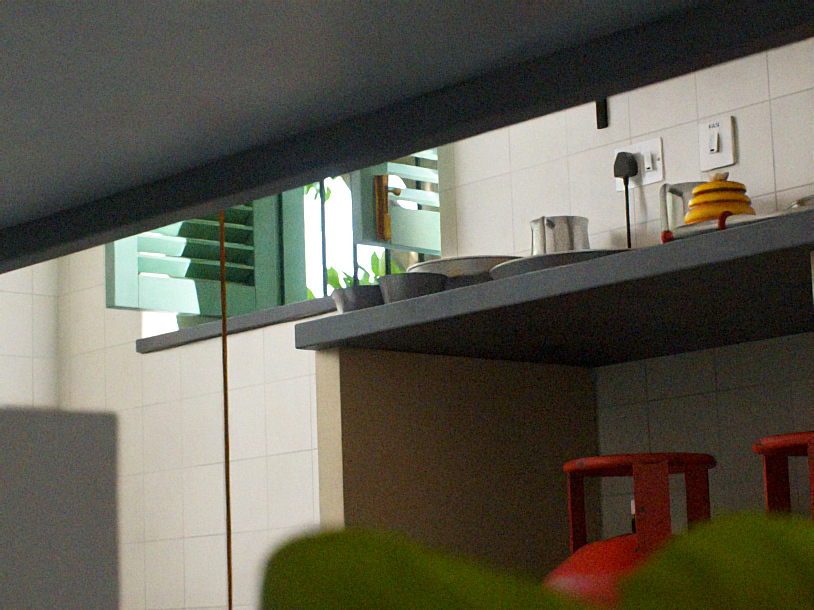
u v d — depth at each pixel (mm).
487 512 3257
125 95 1382
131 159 1567
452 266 3115
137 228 1679
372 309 2985
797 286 2695
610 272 2628
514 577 361
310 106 1428
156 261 4492
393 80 1368
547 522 3343
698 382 3302
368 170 3779
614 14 1238
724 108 3297
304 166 1498
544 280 2718
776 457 2790
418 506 3162
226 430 1708
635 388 3405
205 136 1503
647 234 3403
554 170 3591
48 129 1466
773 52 3229
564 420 3404
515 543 3288
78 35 1241
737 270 2554
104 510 801
